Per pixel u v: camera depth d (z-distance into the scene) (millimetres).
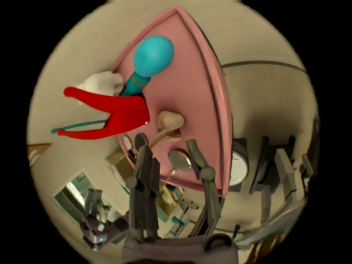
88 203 127
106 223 110
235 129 816
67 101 195
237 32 121
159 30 95
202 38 69
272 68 310
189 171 220
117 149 1134
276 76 320
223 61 460
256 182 780
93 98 98
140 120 186
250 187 934
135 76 132
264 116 575
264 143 604
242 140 804
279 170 409
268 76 385
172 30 88
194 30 65
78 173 662
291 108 317
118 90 217
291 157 423
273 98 444
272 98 451
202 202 1763
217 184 187
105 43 101
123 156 883
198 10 61
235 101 702
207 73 106
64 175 464
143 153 106
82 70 132
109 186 969
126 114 155
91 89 138
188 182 245
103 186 897
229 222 1631
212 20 94
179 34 89
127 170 1222
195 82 123
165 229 1746
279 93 374
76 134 84
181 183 249
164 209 1573
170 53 91
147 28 89
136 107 173
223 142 123
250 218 1132
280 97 382
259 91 516
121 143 374
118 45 138
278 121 482
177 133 159
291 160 416
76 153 660
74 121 470
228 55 351
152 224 65
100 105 112
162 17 66
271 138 588
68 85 129
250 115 666
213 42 226
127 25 80
